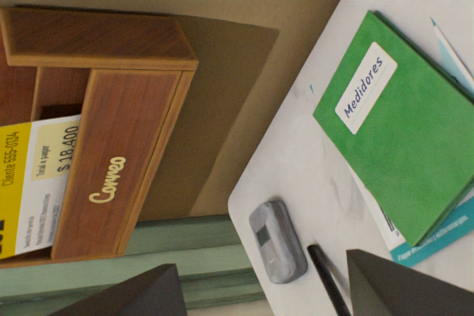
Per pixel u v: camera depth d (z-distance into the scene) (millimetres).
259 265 666
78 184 532
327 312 552
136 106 471
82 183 533
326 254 549
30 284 1751
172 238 777
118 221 600
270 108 635
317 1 530
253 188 671
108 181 541
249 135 664
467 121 381
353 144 488
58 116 499
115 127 484
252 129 656
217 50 544
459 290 52
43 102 481
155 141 514
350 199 514
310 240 572
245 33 537
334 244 537
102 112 466
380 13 467
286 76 600
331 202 539
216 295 1931
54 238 602
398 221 441
